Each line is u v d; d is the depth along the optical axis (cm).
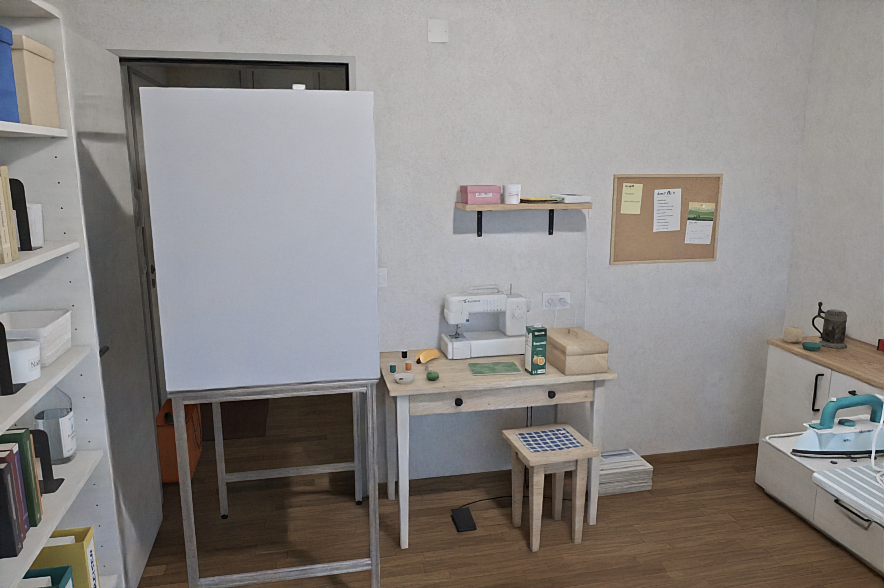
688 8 314.2
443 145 302.1
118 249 251.6
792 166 343.0
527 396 280.6
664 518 306.3
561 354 281.7
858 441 169.0
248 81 440.8
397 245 306.7
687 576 263.5
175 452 336.7
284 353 214.5
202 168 198.3
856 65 306.2
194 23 270.5
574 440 284.1
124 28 265.4
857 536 266.8
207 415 429.4
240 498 325.0
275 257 207.9
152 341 361.8
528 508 315.4
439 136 300.9
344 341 217.8
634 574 264.9
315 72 448.7
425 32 290.7
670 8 312.3
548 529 297.4
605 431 350.3
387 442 315.8
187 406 370.8
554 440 284.2
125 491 246.1
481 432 334.8
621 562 272.9
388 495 322.0
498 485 337.8
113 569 189.3
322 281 212.4
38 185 165.8
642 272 336.5
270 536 292.1
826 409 170.1
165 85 429.7
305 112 201.2
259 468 356.6
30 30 158.8
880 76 293.8
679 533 293.9
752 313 355.4
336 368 219.0
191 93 193.6
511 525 300.8
